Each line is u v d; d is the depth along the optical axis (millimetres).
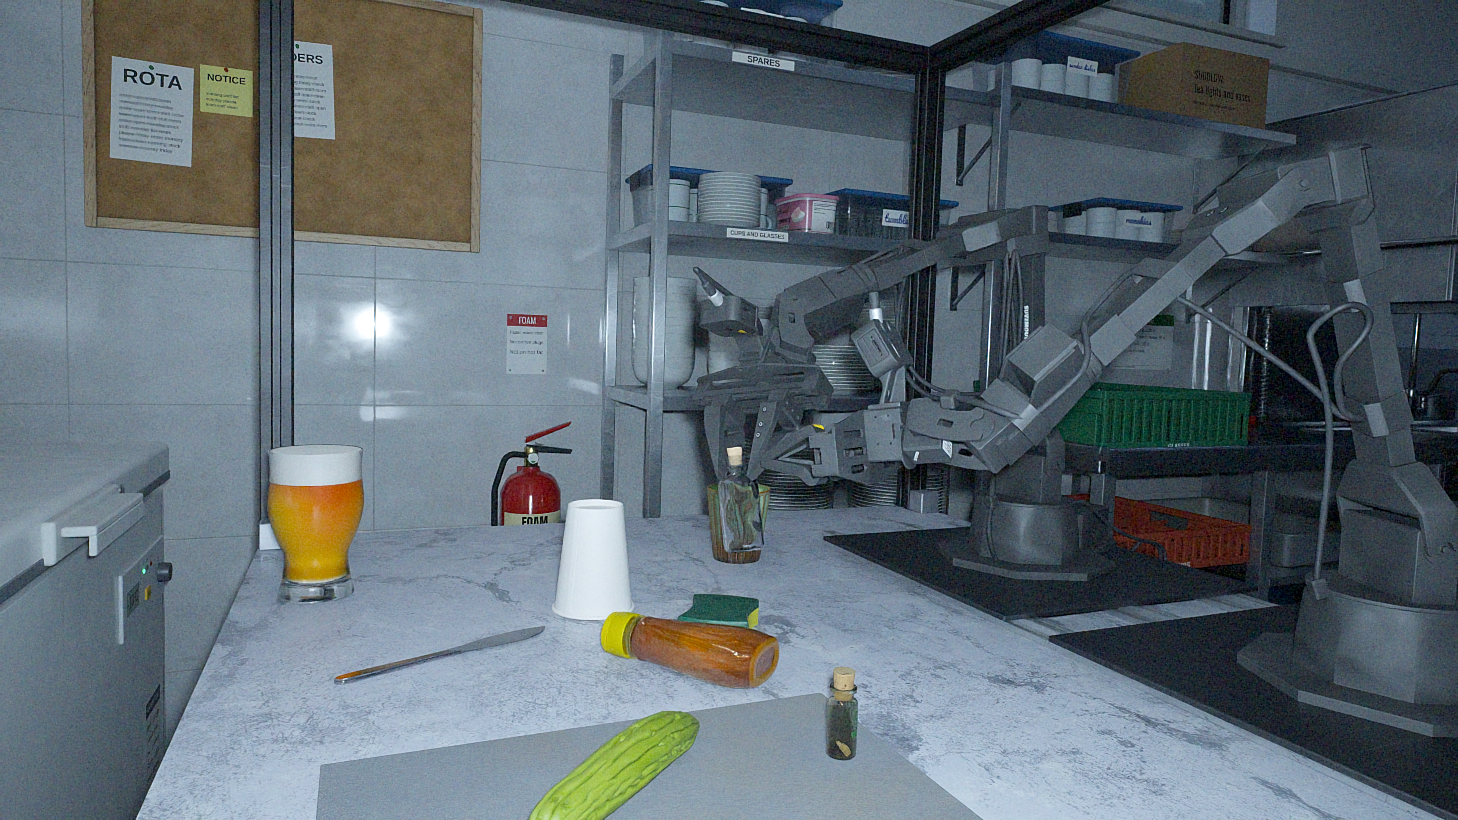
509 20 2155
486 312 2185
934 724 695
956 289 2705
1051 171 2819
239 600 951
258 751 615
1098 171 2892
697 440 2424
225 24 1917
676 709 707
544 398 2255
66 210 1846
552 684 750
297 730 649
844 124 2415
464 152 2124
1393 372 705
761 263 2458
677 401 1928
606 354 2272
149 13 1863
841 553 1257
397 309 2106
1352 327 721
